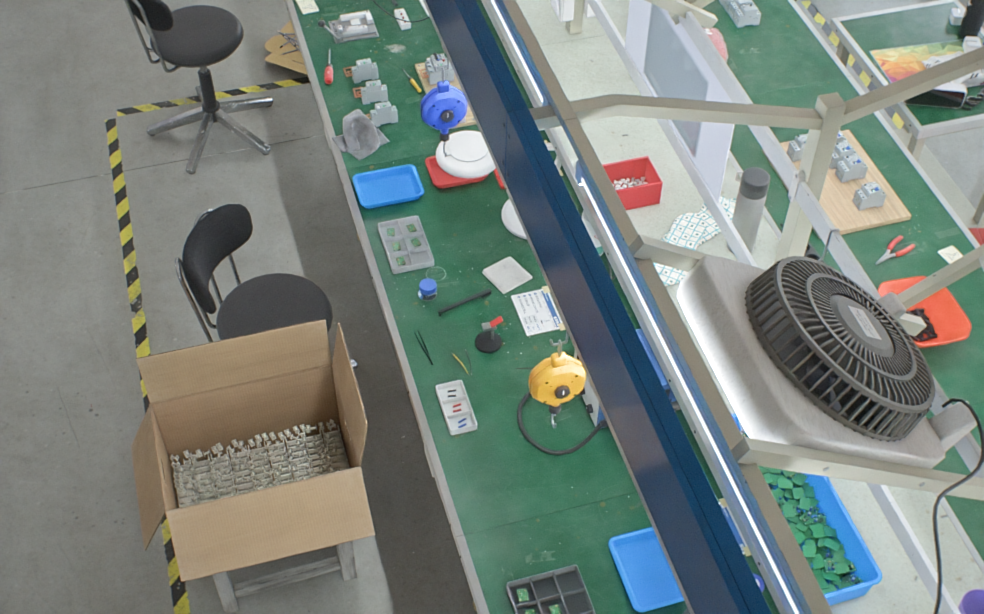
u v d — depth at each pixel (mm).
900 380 1750
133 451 3381
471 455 3082
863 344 1759
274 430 3554
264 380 3377
